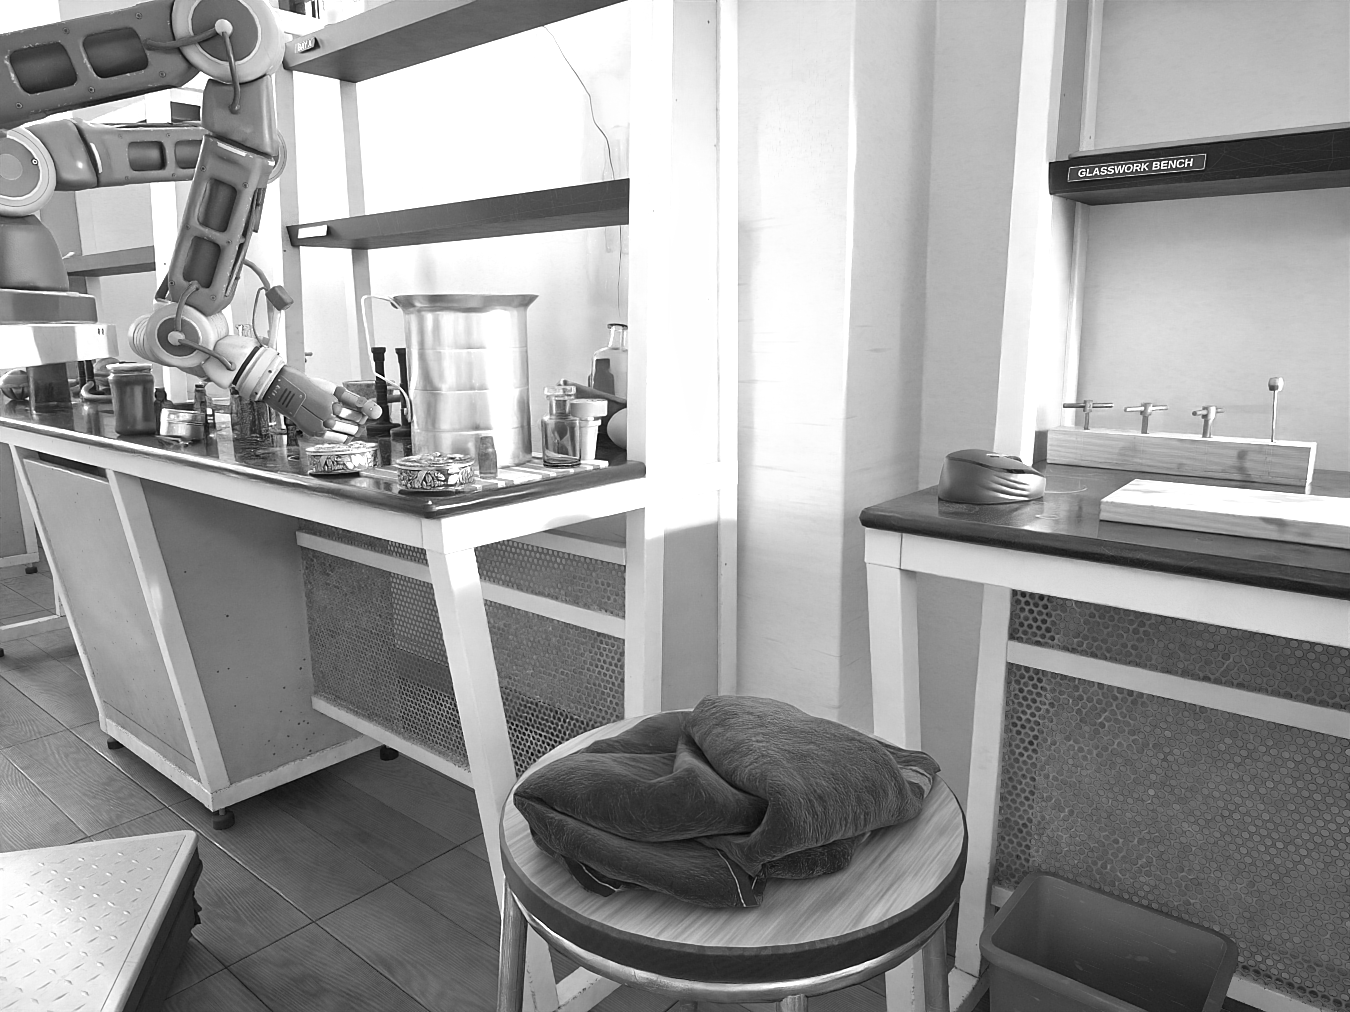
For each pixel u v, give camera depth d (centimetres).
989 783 126.3
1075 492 101.7
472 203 145.2
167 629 173.5
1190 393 125.9
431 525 102.8
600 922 53.5
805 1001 52.6
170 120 215.1
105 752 220.2
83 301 123.4
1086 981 116.2
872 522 93.8
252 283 286.3
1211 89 118.8
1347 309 113.3
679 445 132.3
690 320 130.9
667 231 124.0
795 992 52.2
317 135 250.9
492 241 212.0
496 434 117.4
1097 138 128.3
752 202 136.8
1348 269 112.6
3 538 370.3
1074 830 121.5
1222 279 121.4
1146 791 114.8
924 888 56.4
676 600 136.0
